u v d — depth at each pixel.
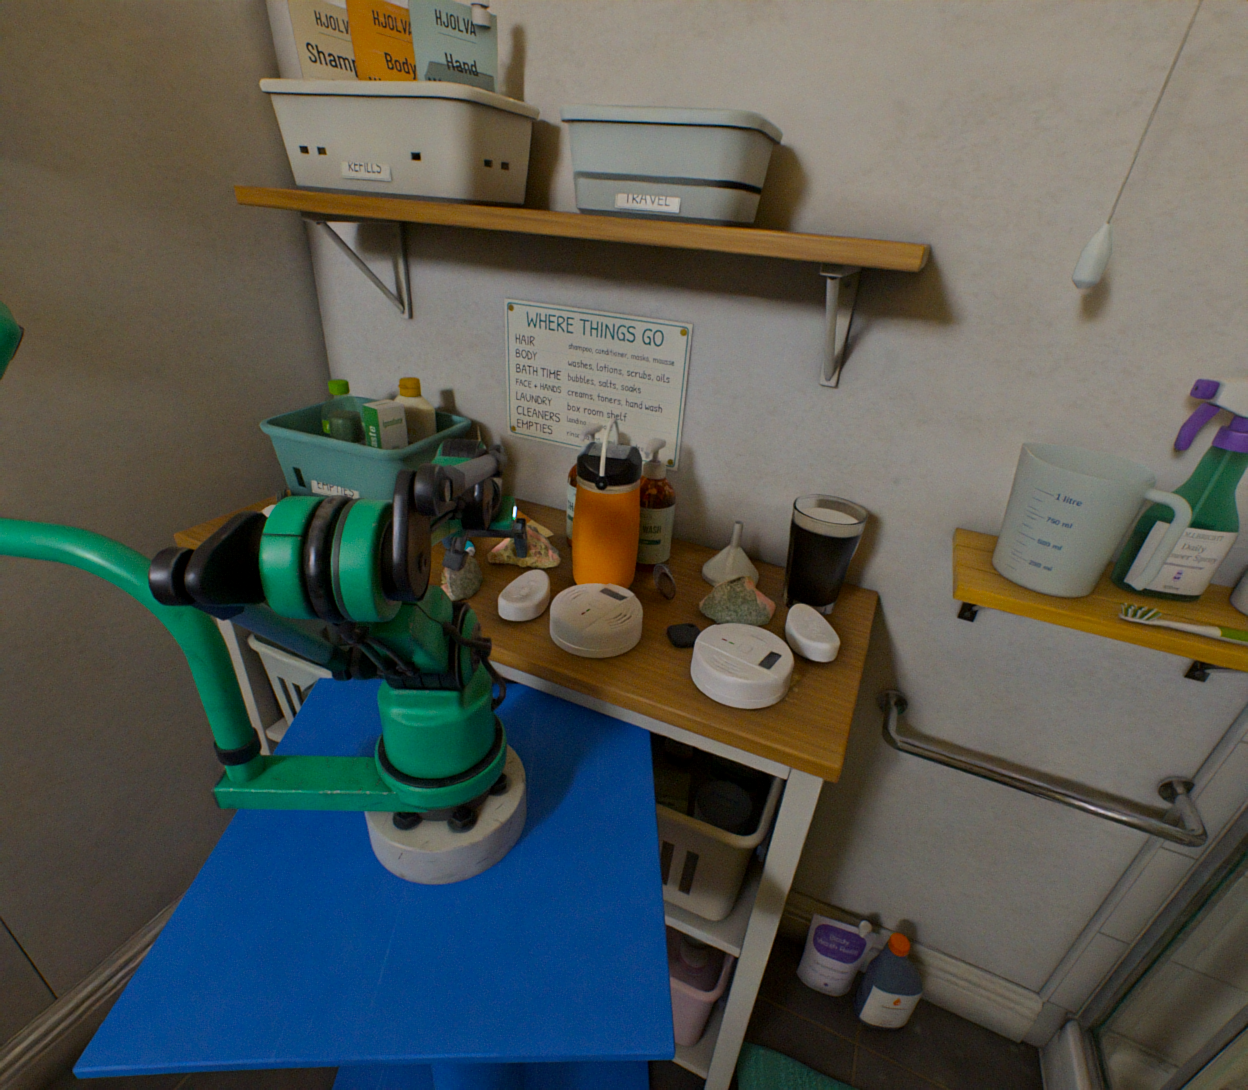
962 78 0.638
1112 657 0.817
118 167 0.790
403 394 0.966
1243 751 0.795
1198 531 0.646
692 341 0.861
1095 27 0.589
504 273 0.928
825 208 0.732
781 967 1.236
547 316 0.927
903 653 0.933
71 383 0.800
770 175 0.740
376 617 0.305
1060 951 1.049
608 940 0.513
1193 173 0.603
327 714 0.711
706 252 0.805
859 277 0.742
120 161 0.791
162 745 1.036
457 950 0.497
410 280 0.998
